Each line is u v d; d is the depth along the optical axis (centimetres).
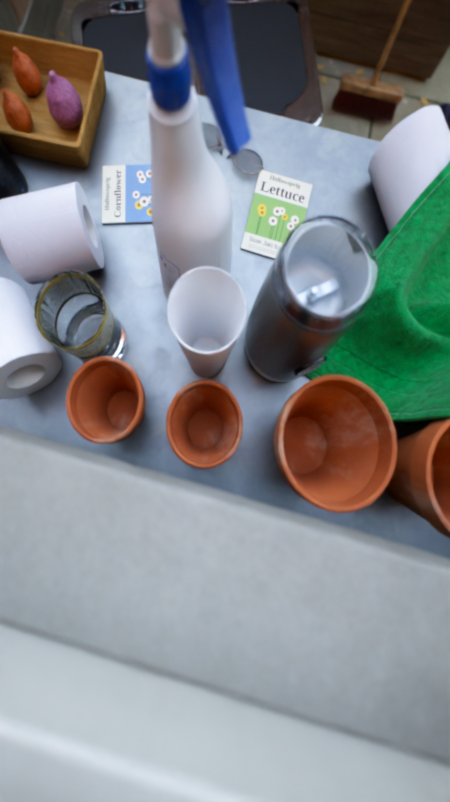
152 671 15.7
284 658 15.4
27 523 16.2
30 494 16.4
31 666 13.7
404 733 15.0
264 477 38.5
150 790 10.7
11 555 16.0
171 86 19.6
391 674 15.3
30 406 39.5
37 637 15.5
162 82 19.5
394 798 12.5
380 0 125.9
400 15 114.2
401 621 15.6
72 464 16.6
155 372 40.2
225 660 15.4
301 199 43.0
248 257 42.2
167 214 27.0
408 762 14.5
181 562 16.0
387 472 27.7
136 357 40.4
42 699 12.3
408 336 34.9
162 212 27.2
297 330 25.1
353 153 44.2
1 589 15.8
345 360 39.8
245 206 43.1
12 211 33.1
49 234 33.8
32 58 43.7
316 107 70.2
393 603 15.8
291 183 43.3
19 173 40.9
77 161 42.4
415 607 15.7
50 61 43.6
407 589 15.8
